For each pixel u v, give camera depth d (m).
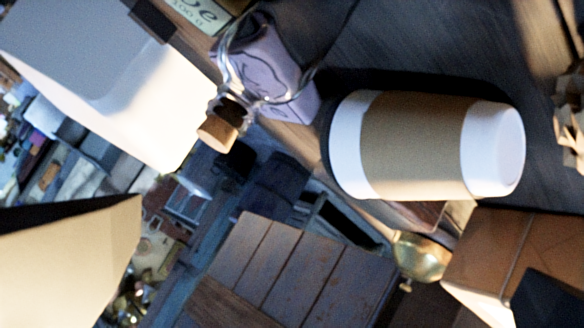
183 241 7.411
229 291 0.860
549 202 0.280
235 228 0.983
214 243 4.165
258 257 0.862
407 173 0.228
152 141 1.055
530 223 0.295
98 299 0.074
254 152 4.091
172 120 1.088
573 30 0.154
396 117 0.231
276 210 3.541
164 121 1.061
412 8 0.202
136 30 0.908
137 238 0.089
